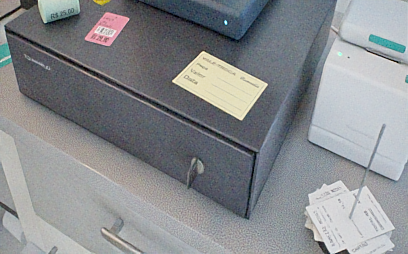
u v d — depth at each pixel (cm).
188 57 54.6
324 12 65.9
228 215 50.8
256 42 58.3
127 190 52.3
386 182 56.5
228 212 51.1
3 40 72.2
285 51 57.3
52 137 57.4
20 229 107.7
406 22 57.2
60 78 54.8
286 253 47.8
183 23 60.3
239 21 55.8
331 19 74.2
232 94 49.8
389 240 46.4
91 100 53.7
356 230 46.8
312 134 59.1
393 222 52.0
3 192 91.5
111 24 58.5
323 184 55.4
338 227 46.8
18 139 60.5
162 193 52.3
